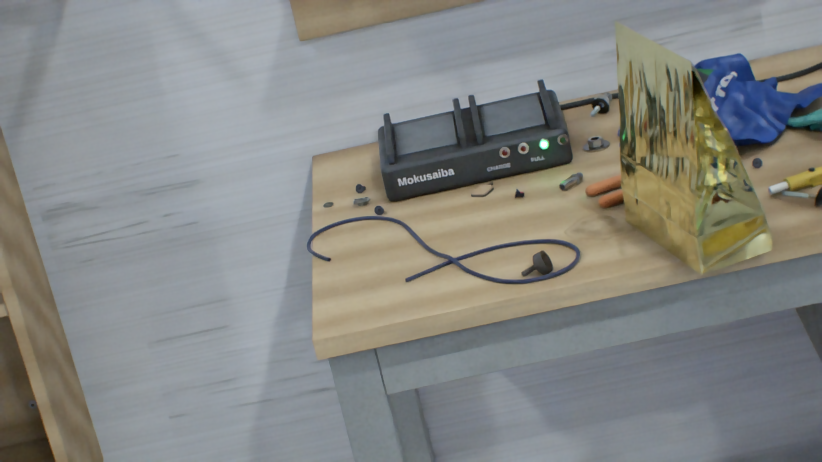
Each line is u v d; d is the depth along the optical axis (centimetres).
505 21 270.9
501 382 289.9
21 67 270.6
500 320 226.1
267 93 273.2
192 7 268.5
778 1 271.4
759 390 292.0
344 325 227.6
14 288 260.3
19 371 284.8
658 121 222.8
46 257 280.4
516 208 246.1
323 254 246.0
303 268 282.5
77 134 274.2
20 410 287.0
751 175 240.4
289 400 289.6
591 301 225.8
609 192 244.6
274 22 269.7
